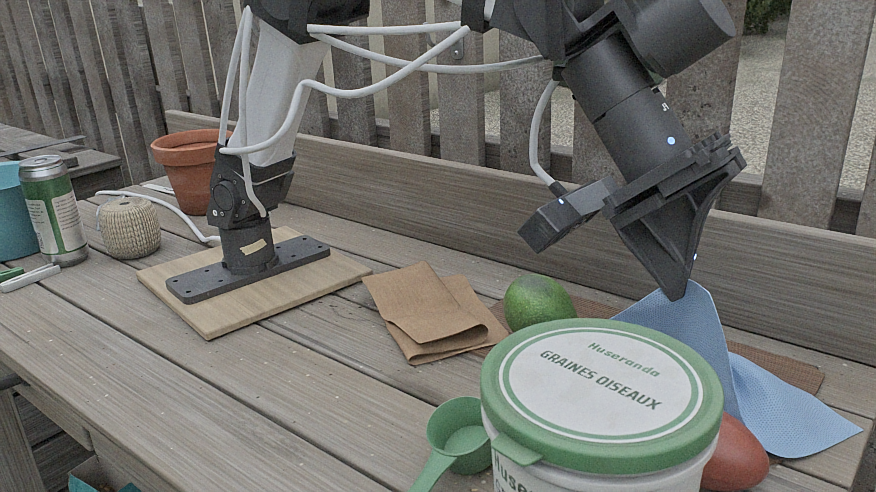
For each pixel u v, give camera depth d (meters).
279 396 0.639
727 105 0.751
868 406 0.588
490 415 0.370
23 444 1.138
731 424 0.489
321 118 1.185
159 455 0.571
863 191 0.743
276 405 0.626
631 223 0.552
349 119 1.140
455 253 0.923
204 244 0.996
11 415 1.112
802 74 0.694
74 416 0.655
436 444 0.540
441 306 0.769
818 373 0.629
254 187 0.764
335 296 0.822
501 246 0.877
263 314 0.770
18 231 0.953
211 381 0.670
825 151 0.705
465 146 1.003
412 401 0.623
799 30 0.683
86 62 1.658
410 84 1.029
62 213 0.908
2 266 0.950
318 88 0.631
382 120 1.160
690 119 0.781
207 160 1.052
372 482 0.530
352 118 1.134
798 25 0.682
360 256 0.937
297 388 0.649
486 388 0.380
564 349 0.416
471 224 0.896
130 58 1.521
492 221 0.872
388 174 0.963
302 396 0.637
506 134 0.949
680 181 0.498
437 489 0.520
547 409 0.363
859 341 0.639
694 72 0.761
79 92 1.737
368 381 0.655
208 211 0.807
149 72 1.510
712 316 0.521
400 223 0.982
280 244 0.919
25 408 1.390
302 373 0.672
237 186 0.775
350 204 1.038
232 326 0.748
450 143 1.019
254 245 0.828
